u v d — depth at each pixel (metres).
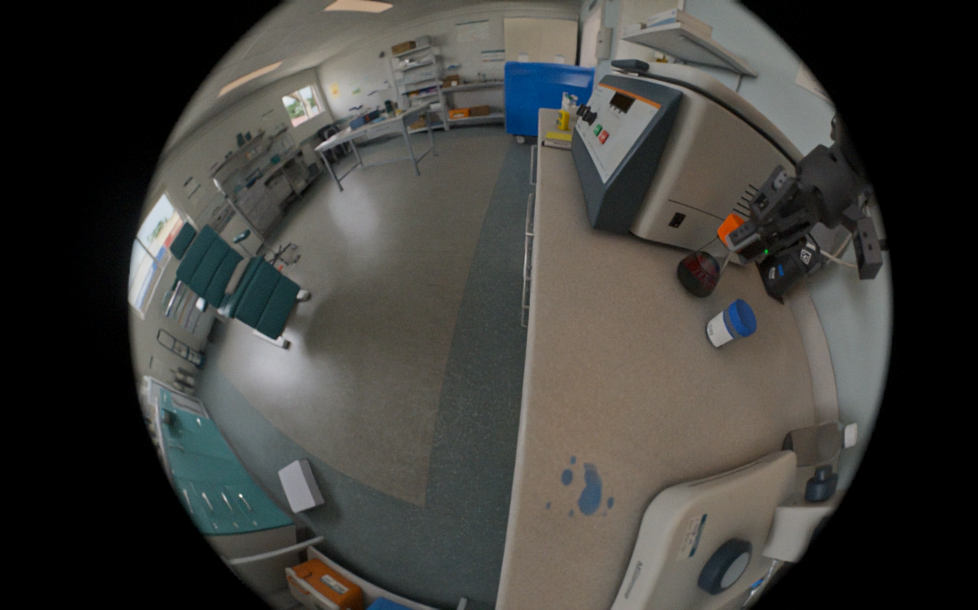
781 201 0.070
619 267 0.254
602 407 0.175
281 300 1.060
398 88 2.538
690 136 0.126
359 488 0.730
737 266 0.263
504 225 1.624
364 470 0.788
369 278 1.410
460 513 0.719
